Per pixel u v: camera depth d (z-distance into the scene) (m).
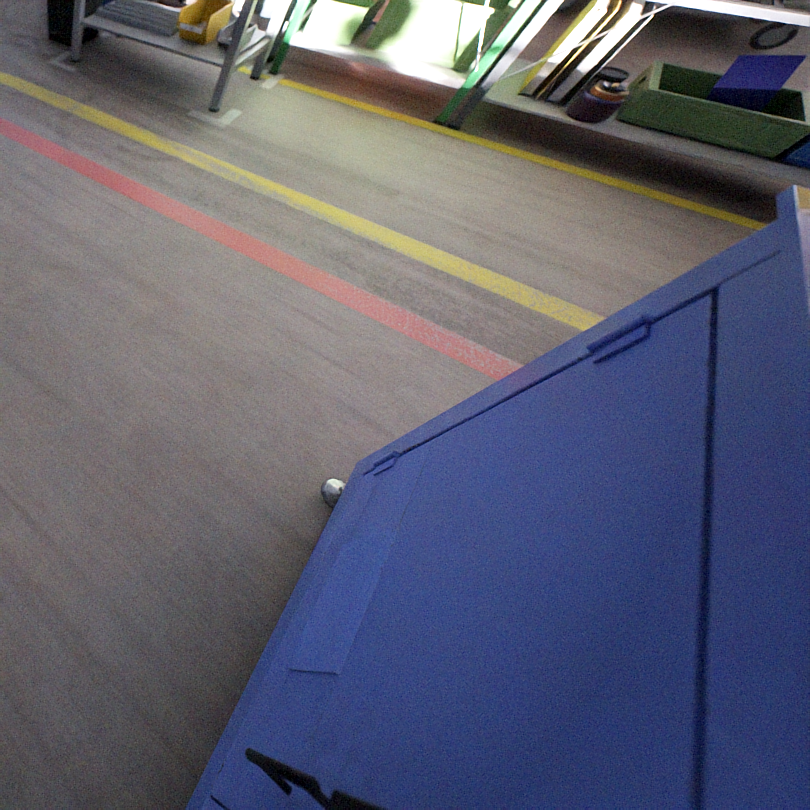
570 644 0.335
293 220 1.599
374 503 0.764
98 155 1.886
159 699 0.822
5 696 0.832
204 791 0.646
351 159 1.809
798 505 0.271
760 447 0.309
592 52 1.620
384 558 0.625
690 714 0.254
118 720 0.807
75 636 0.884
